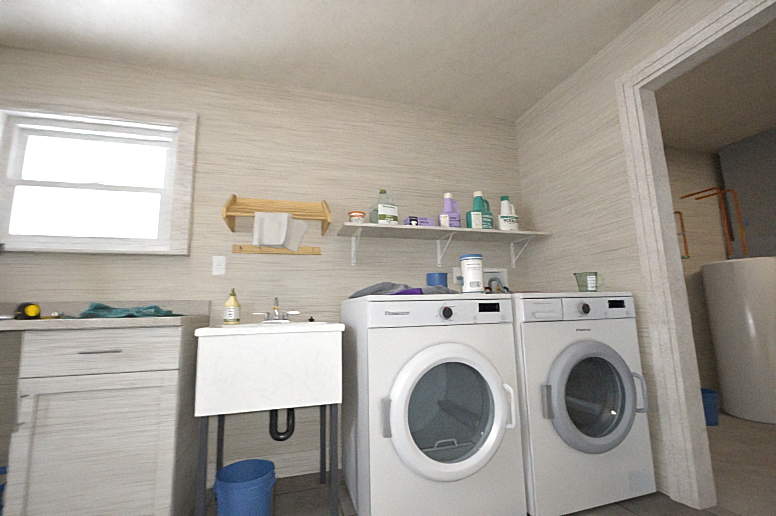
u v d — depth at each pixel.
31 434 1.237
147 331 1.389
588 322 1.682
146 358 1.374
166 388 1.377
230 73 2.188
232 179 2.130
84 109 1.946
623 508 1.552
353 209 2.322
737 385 2.706
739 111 2.750
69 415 1.282
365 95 2.453
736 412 2.711
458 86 2.378
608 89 2.008
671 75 1.735
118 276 1.880
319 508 1.626
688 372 1.620
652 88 1.839
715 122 2.915
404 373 1.388
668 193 1.770
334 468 1.482
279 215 1.838
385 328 1.432
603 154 2.034
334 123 2.379
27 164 1.929
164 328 1.407
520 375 1.580
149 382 1.364
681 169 3.337
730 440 2.268
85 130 1.990
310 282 2.168
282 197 2.200
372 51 2.035
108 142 2.055
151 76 2.087
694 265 3.181
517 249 2.646
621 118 1.906
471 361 1.466
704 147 3.385
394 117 2.520
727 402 2.791
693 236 3.238
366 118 2.455
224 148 2.145
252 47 1.978
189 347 1.552
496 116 2.763
